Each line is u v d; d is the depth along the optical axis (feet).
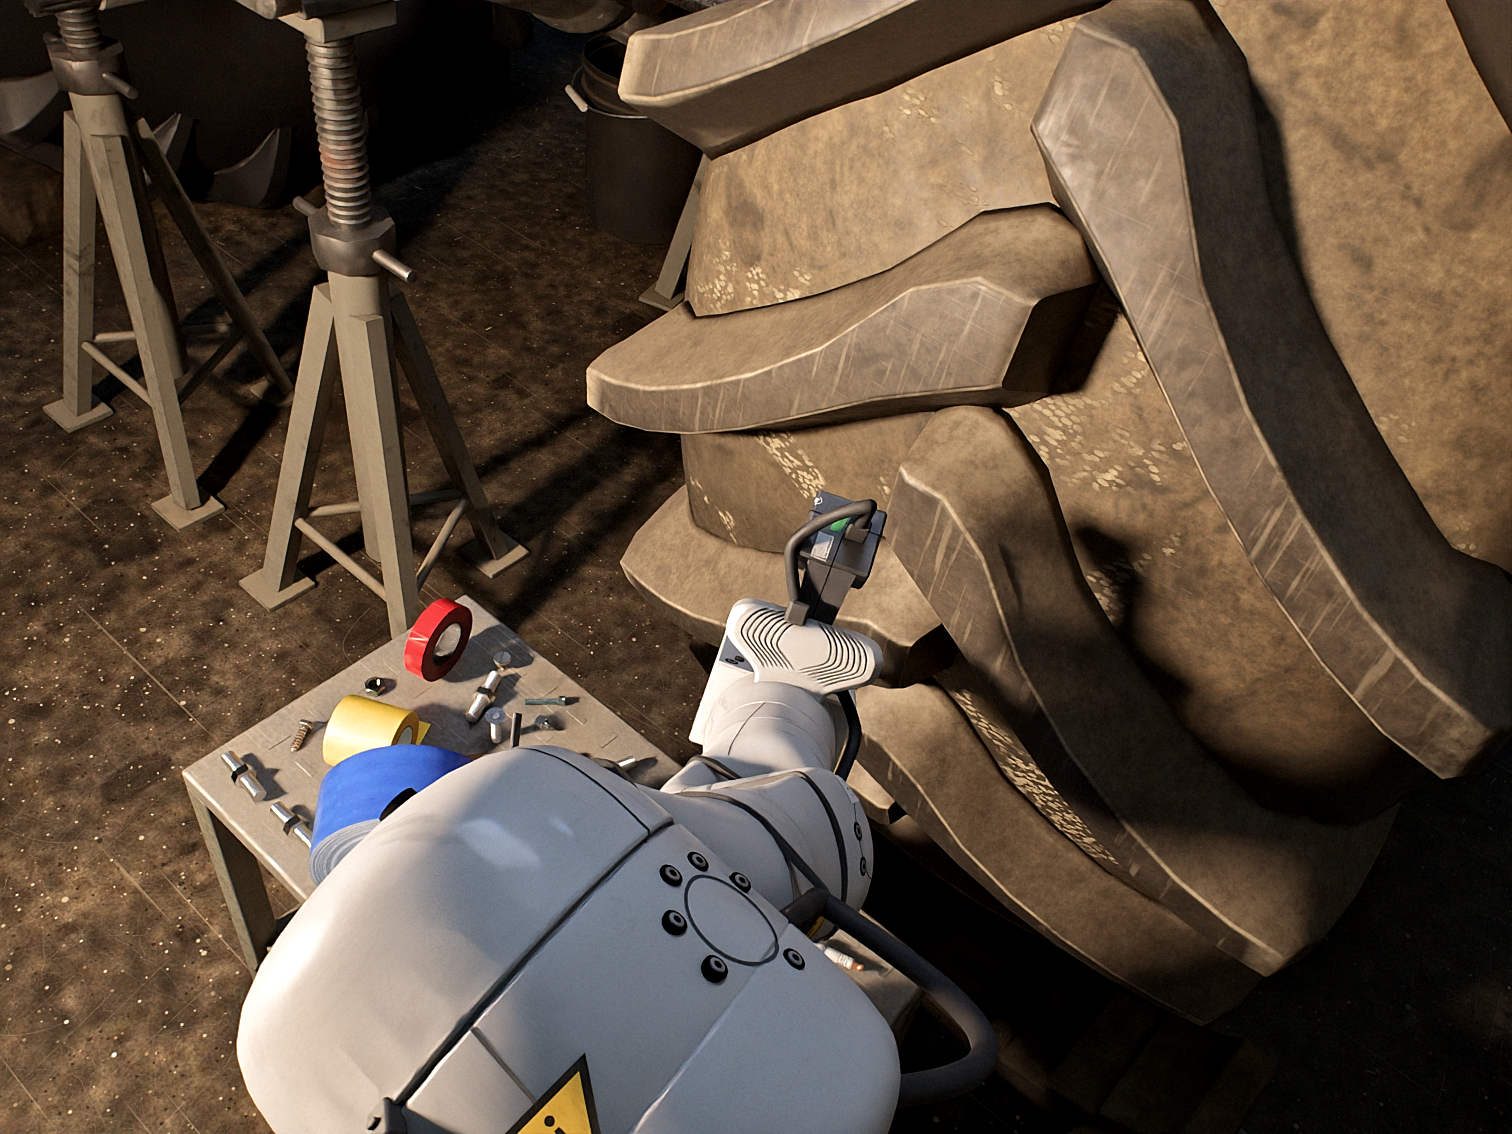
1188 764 2.719
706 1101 0.641
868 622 2.868
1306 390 2.138
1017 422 2.549
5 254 7.814
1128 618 2.614
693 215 7.936
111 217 5.638
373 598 6.125
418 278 8.205
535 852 0.691
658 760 3.624
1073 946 3.453
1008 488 2.544
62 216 7.995
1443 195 2.019
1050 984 5.075
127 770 5.252
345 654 5.850
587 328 8.035
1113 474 2.467
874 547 2.235
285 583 6.019
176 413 6.097
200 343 7.413
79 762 5.251
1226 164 2.092
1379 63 2.020
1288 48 2.079
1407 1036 5.110
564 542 6.580
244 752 3.465
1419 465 2.172
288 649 5.828
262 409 7.049
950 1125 4.608
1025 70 2.327
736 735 2.016
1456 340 2.072
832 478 2.985
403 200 8.899
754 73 2.502
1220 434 2.116
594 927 0.675
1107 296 2.340
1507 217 1.988
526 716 3.679
